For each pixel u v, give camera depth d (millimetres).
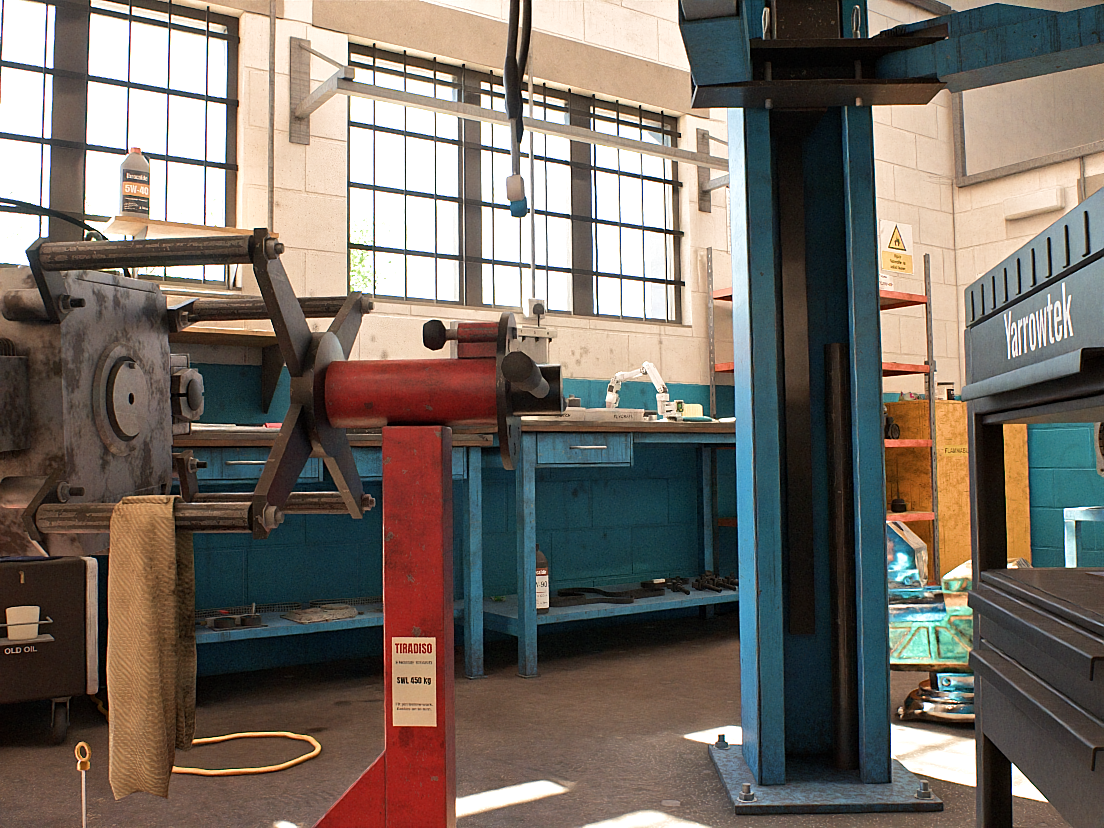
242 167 3789
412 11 4213
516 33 961
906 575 2964
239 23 3872
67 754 2613
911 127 6075
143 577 983
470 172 4425
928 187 6136
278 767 2471
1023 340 1168
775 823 2067
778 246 2544
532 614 3571
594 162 4754
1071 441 5612
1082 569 1402
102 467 1178
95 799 2253
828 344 2416
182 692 1024
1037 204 5724
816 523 2506
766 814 2122
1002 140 6628
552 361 4524
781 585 2273
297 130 3905
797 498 2489
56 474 1065
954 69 2119
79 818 2127
